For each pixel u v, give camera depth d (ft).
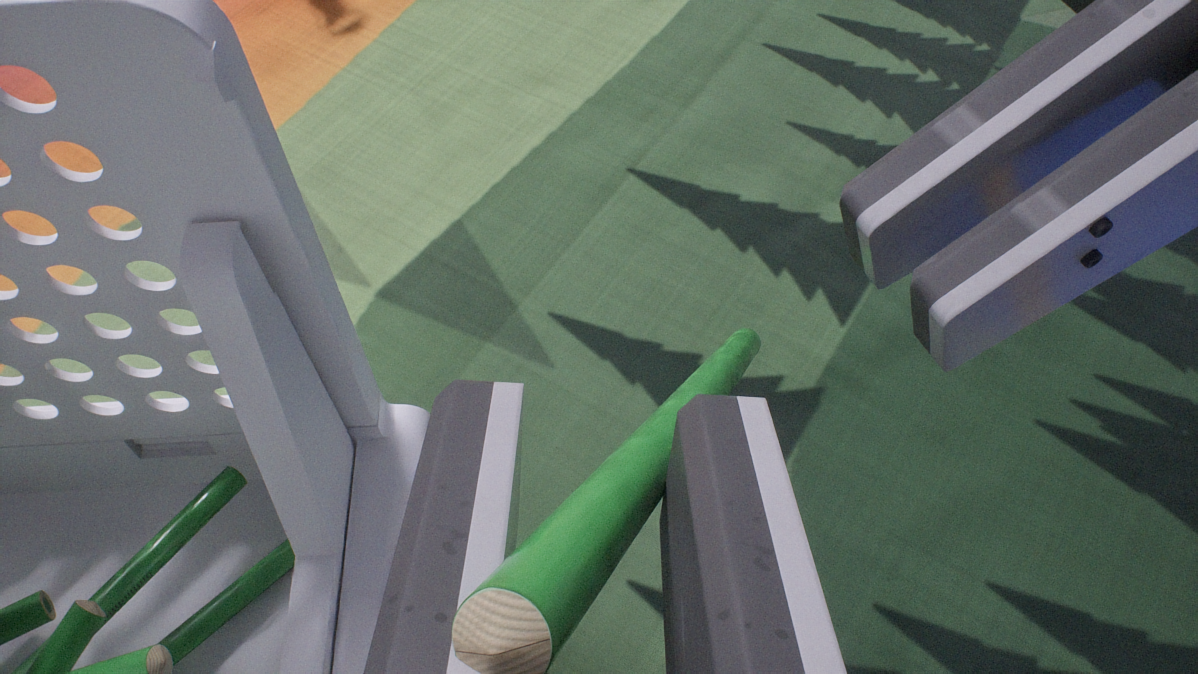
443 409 0.302
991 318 0.411
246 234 0.647
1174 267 1.111
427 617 0.223
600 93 1.314
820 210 1.179
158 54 0.521
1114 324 1.068
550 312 1.101
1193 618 0.878
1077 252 0.395
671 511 0.319
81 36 0.509
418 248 1.163
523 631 0.206
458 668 0.211
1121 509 0.941
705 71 1.334
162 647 0.613
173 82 0.537
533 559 0.227
